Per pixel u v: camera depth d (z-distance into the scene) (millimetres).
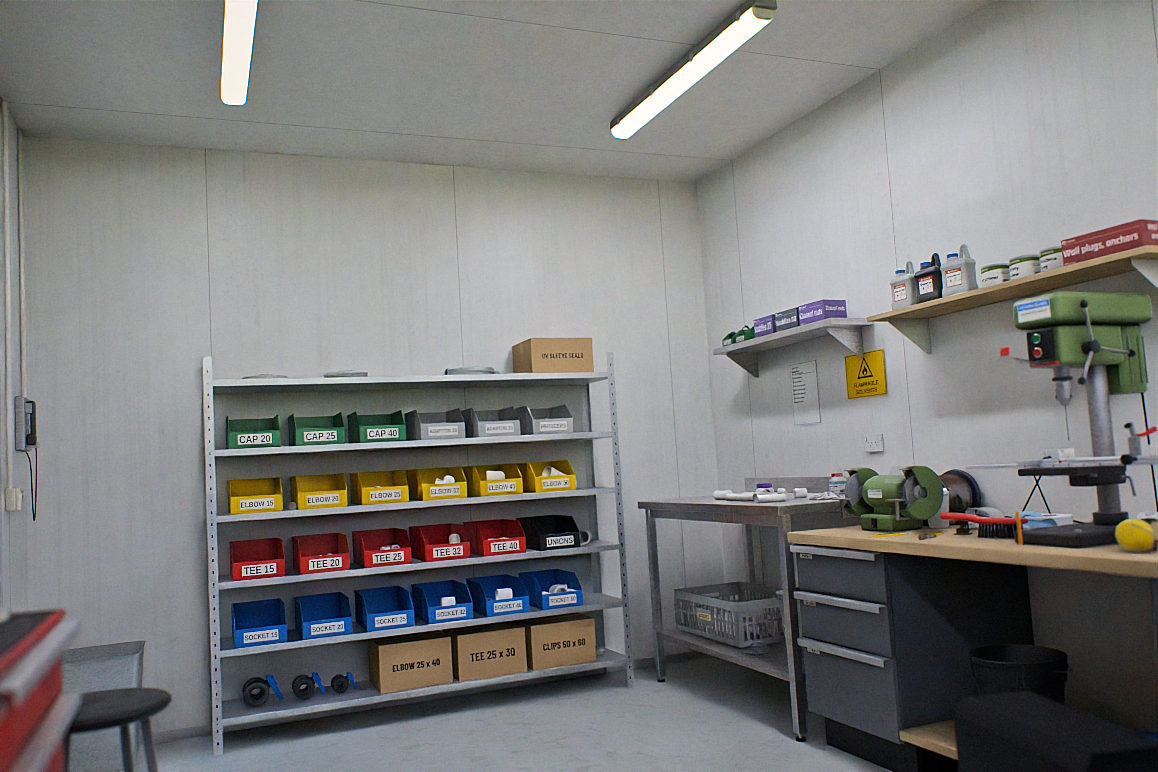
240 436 4026
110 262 4229
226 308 4398
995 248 3429
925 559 3158
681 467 5234
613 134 4365
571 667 4487
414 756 3681
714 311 5297
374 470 4587
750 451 4988
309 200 4593
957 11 3490
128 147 4304
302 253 4556
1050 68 3192
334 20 3268
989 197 3449
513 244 4979
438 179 4855
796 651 3594
